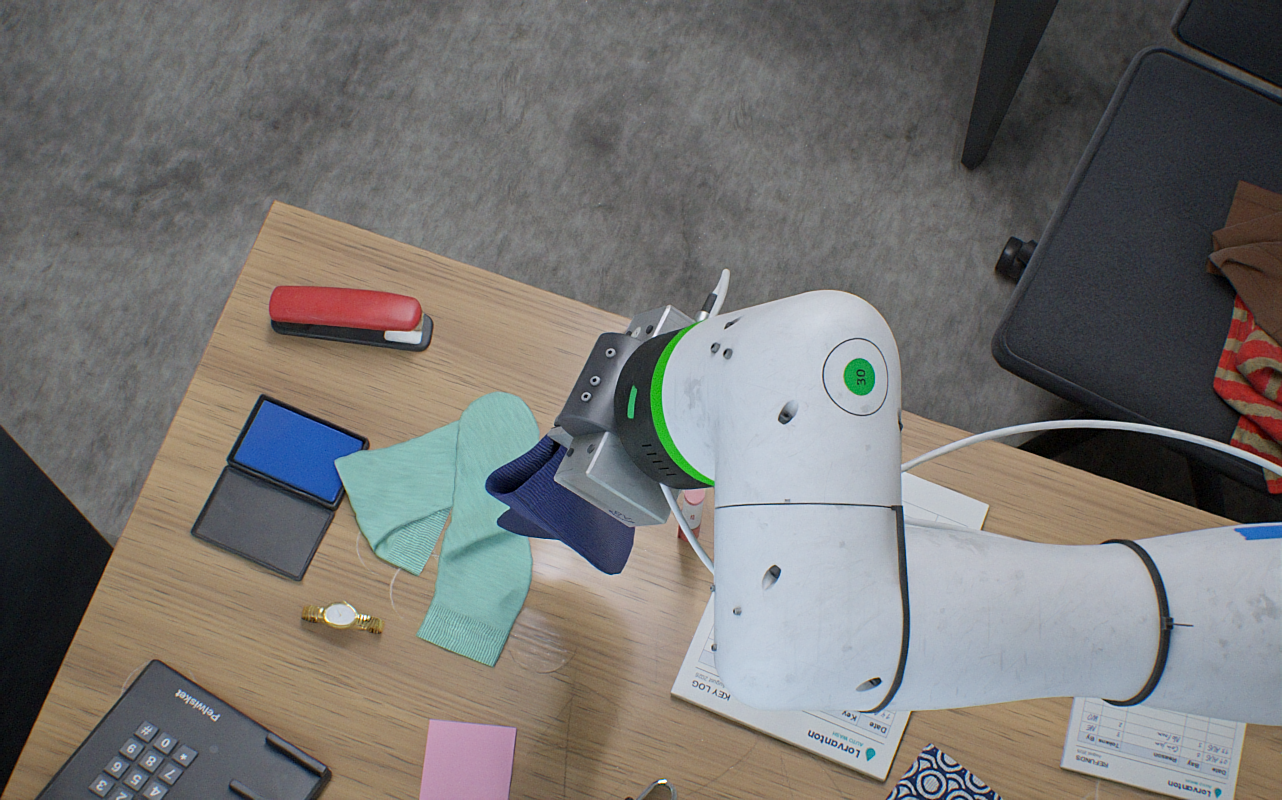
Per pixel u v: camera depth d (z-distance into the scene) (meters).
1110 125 2.358
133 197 2.802
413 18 2.894
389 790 1.825
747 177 2.825
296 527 1.895
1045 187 2.826
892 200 2.817
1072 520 1.911
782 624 1.122
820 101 2.862
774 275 2.780
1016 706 1.856
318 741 1.837
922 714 1.853
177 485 1.910
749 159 2.833
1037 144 2.846
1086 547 1.220
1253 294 2.264
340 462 1.886
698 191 2.817
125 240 2.782
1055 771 1.838
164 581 1.881
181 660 1.858
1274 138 2.337
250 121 2.840
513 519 1.757
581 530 1.539
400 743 1.838
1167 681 1.202
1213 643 1.196
